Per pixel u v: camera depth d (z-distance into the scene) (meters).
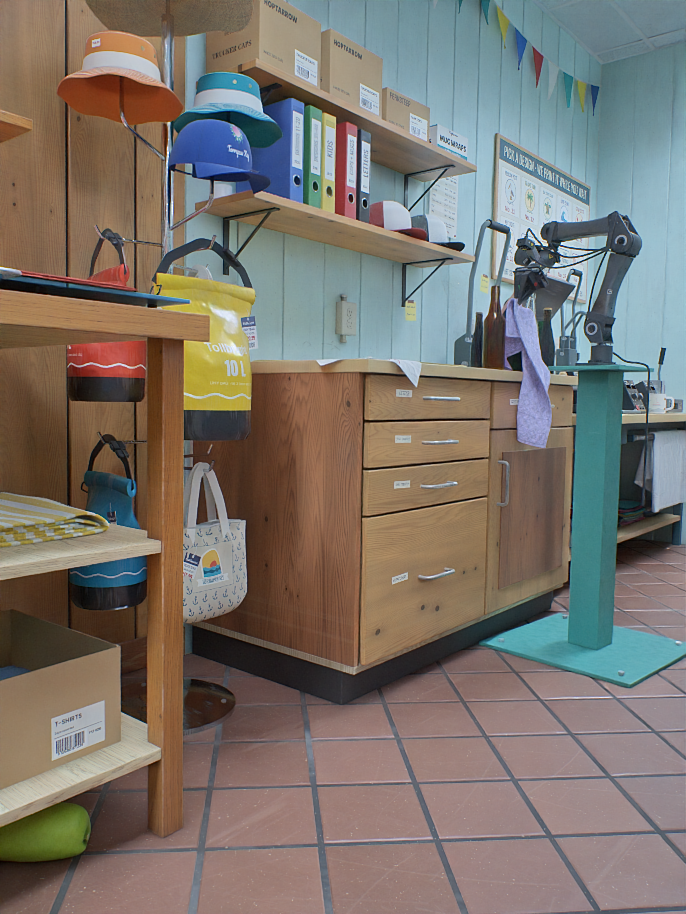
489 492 2.325
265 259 2.444
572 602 2.394
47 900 1.157
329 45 2.276
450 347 3.323
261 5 2.048
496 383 2.316
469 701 1.964
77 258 1.940
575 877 1.240
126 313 1.161
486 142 3.461
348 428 1.860
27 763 1.202
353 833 1.353
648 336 4.300
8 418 1.825
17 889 1.182
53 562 1.143
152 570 1.312
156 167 2.107
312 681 1.979
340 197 2.359
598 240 4.458
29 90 1.818
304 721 1.826
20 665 1.532
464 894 1.190
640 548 4.083
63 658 1.437
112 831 1.346
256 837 1.335
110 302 1.251
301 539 1.975
